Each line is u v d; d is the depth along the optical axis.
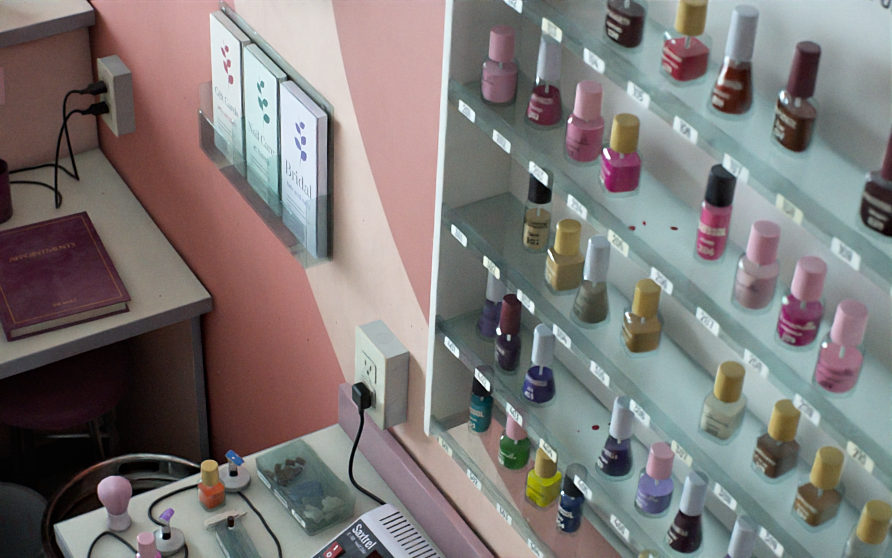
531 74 1.395
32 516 2.727
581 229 1.330
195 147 2.308
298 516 1.880
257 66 1.945
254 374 2.366
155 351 2.718
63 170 2.685
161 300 2.403
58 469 3.133
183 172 2.391
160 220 2.569
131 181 2.657
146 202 2.612
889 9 0.983
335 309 2.004
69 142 2.522
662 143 1.250
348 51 1.751
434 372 1.576
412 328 1.813
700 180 1.220
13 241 2.470
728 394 1.186
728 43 1.069
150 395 2.837
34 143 2.673
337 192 1.891
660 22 1.205
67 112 2.676
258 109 1.982
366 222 1.841
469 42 1.360
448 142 1.412
